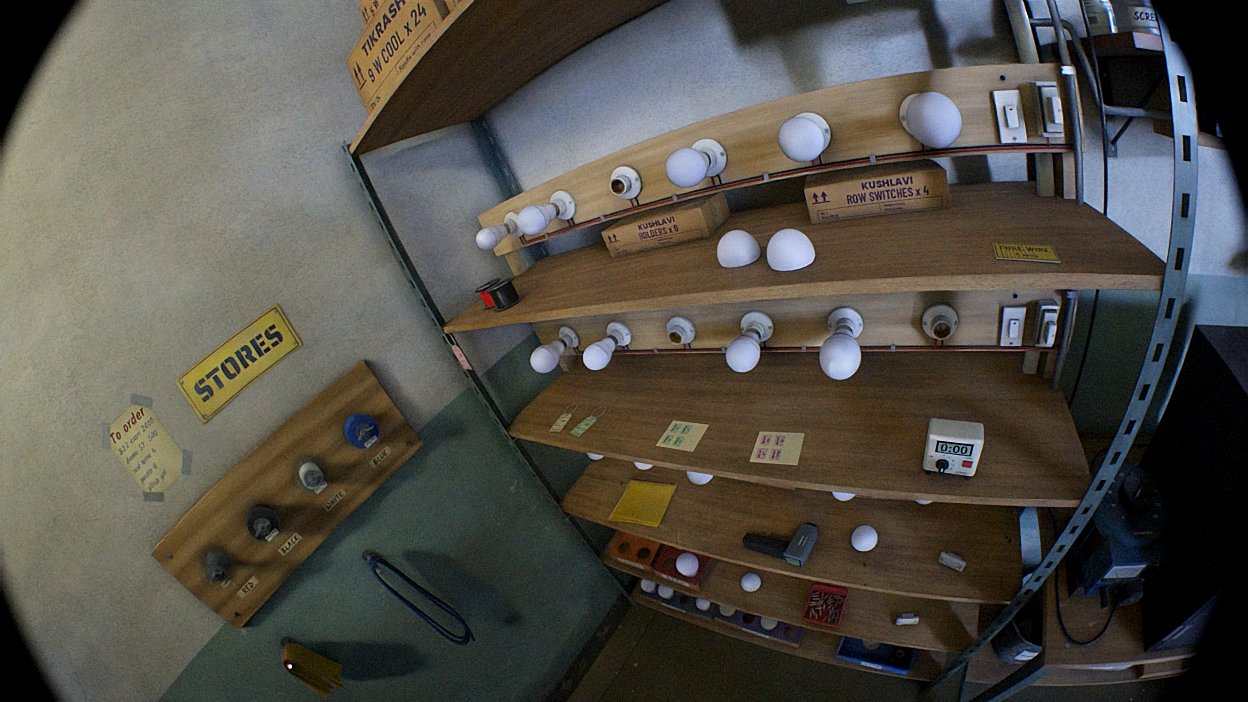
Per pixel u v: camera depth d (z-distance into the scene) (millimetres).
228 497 494
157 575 353
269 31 455
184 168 403
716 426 714
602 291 586
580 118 786
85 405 281
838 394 647
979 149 325
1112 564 214
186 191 417
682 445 706
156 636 311
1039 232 256
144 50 242
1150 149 173
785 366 779
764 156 513
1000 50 288
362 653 670
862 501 756
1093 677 315
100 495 288
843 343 508
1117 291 334
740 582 1018
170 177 384
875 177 423
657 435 758
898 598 756
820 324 628
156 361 404
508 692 987
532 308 659
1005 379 475
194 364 465
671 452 702
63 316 238
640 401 880
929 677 704
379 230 757
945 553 540
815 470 537
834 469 523
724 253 469
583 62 691
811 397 671
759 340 657
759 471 584
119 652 226
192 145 405
